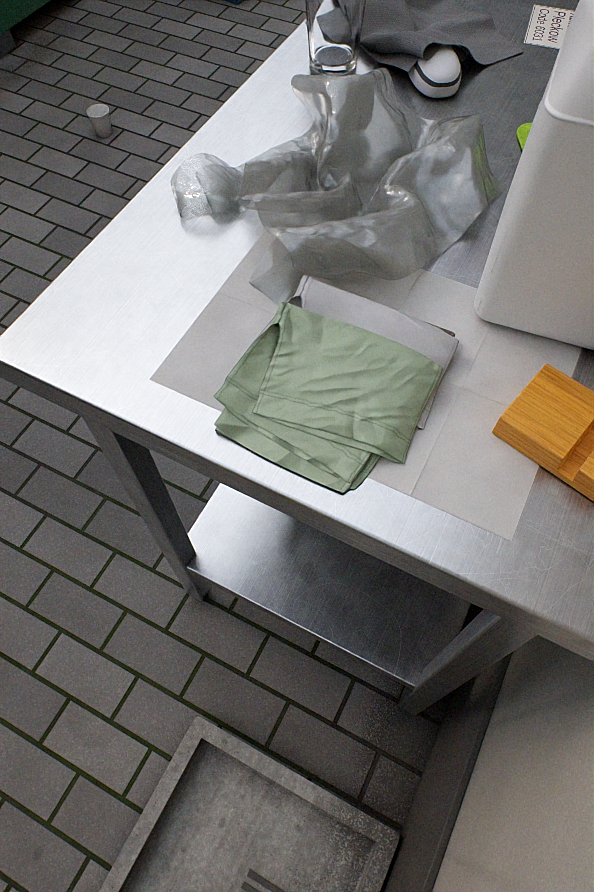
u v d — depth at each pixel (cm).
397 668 102.5
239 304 59.0
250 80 77.4
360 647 104.2
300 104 74.8
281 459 50.3
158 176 68.4
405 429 50.7
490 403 53.2
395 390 50.9
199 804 111.5
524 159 44.3
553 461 48.5
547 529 47.4
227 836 109.1
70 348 56.5
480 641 65.6
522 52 80.1
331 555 112.3
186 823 110.1
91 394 54.0
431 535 47.3
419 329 54.2
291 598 108.4
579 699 58.9
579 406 49.8
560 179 42.9
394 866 103.7
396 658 103.3
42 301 59.4
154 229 64.2
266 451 50.7
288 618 106.7
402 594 108.6
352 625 106.0
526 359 55.5
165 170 68.9
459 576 45.7
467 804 81.2
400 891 91.2
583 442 50.3
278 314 53.3
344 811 107.5
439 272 60.9
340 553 112.4
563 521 47.8
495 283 52.5
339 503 48.7
